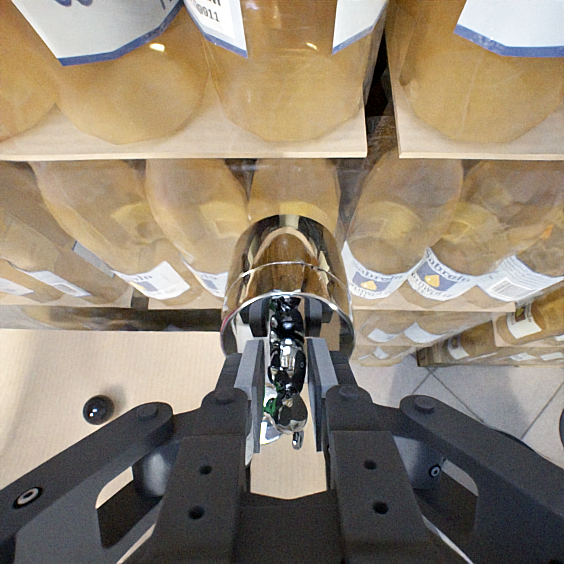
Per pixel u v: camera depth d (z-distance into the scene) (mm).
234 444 68
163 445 82
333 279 142
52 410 426
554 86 181
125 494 86
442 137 172
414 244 379
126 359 445
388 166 314
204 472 63
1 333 459
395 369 1164
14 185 375
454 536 76
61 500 62
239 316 133
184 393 430
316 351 121
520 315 655
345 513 52
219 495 56
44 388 435
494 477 66
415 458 84
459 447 73
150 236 426
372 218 388
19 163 309
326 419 92
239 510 59
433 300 416
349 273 374
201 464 63
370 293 388
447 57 190
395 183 331
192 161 314
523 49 120
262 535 56
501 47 121
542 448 1076
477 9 118
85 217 405
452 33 196
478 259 398
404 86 172
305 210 373
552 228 372
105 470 70
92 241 376
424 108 178
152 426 82
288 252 144
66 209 348
